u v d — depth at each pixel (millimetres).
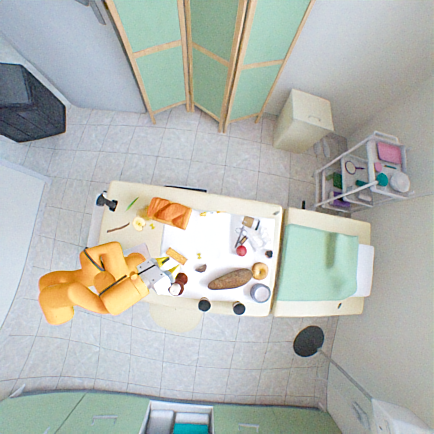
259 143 1929
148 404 1339
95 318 1556
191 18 920
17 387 1422
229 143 1901
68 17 986
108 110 1859
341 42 1016
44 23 1059
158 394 1495
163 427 1311
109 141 1809
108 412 1245
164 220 955
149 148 1830
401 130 1259
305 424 1366
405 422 835
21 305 1502
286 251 1076
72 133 1789
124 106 1768
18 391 1395
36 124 1567
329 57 1106
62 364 1462
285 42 956
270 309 1105
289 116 1455
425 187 1064
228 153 1884
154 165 1810
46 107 1534
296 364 1641
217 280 990
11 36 1213
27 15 1056
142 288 504
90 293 568
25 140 1716
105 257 706
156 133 1858
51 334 1489
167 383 1520
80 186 1720
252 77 1202
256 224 1032
